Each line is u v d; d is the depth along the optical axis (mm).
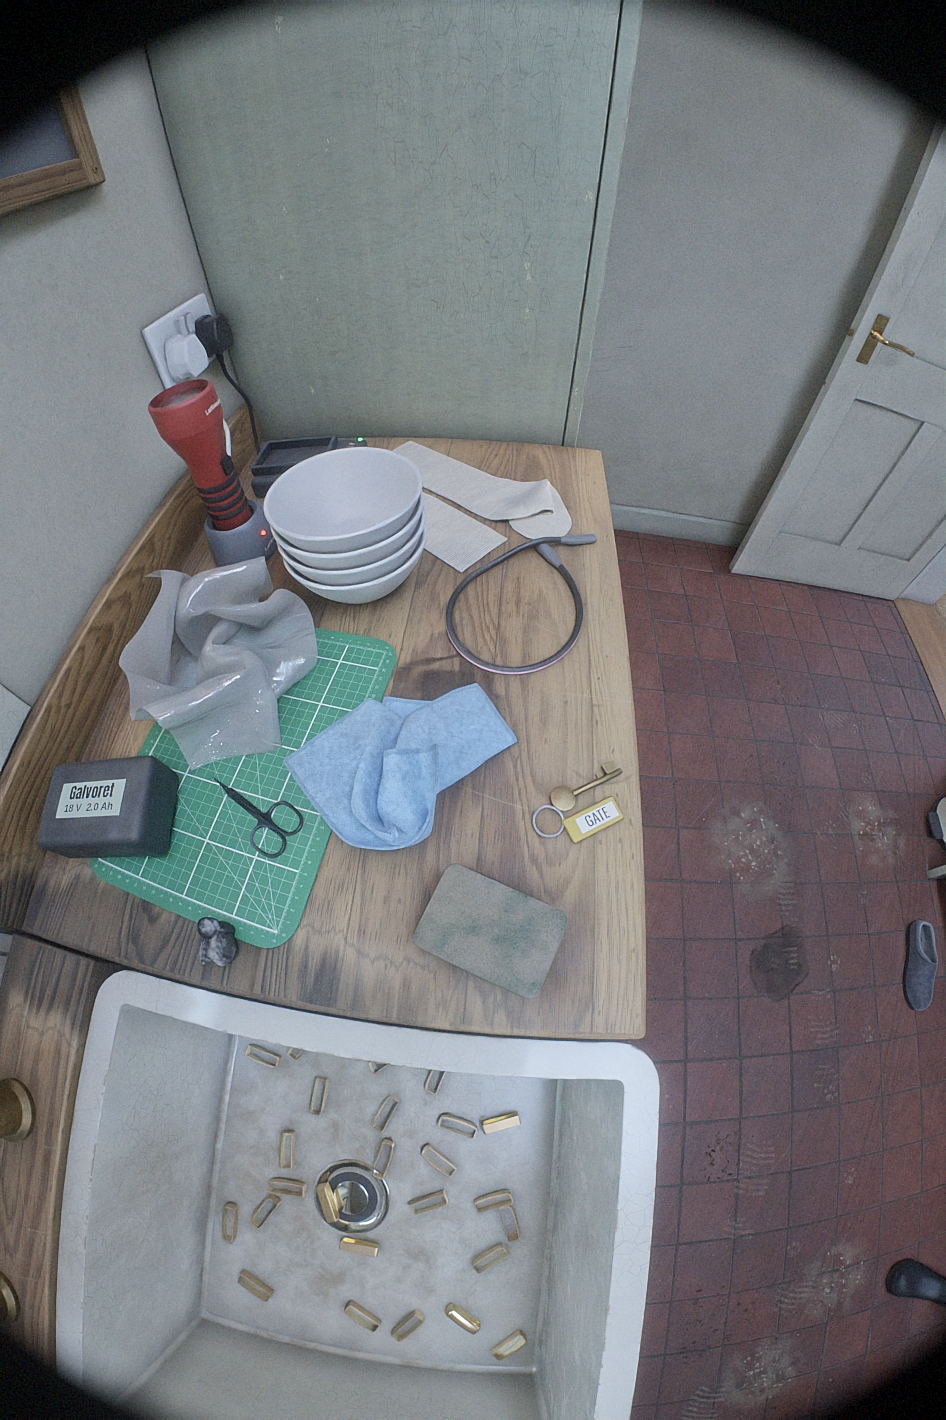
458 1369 302
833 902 1184
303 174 343
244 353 538
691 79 573
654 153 755
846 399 1091
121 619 433
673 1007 1070
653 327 1185
